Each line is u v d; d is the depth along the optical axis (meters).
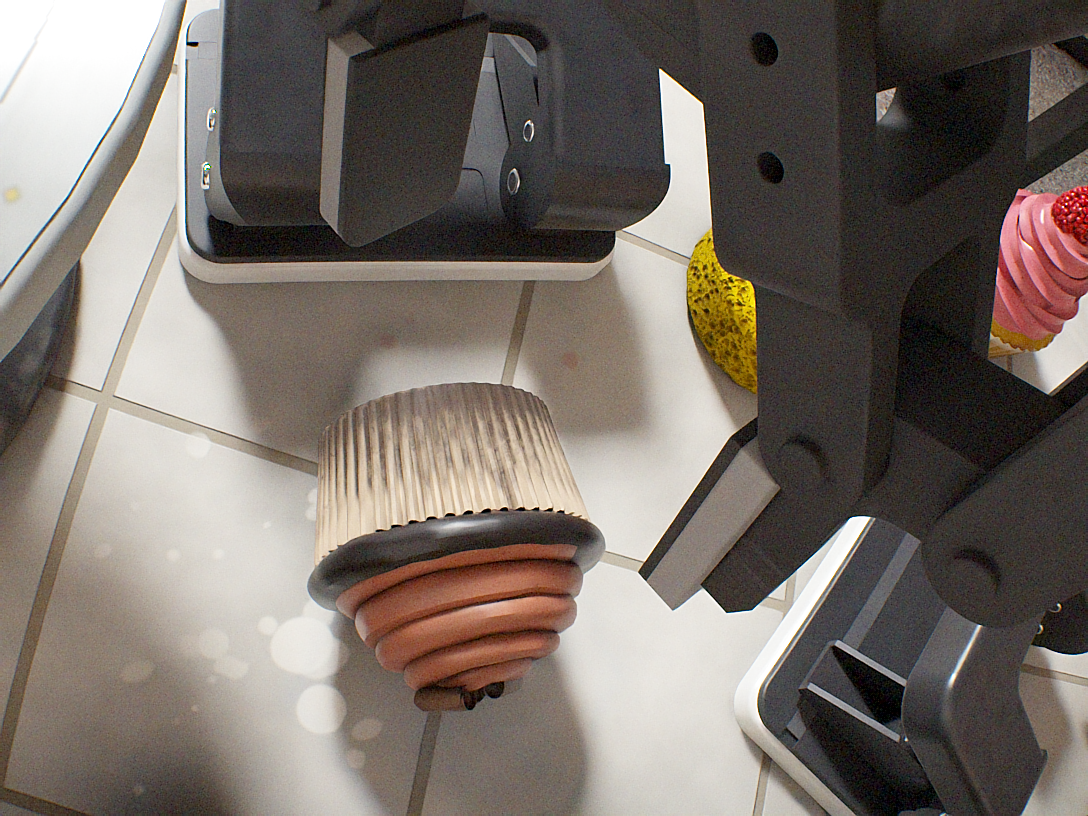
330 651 0.230
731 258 0.076
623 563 0.268
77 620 0.208
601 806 0.245
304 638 0.228
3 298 0.107
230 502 0.231
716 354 0.294
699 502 0.106
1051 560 0.070
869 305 0.073
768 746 0.264
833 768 0.263
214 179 0.212
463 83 0.135
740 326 0.280
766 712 0.259
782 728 0.260
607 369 0.285
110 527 0.217
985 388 0.086
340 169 0.134
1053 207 0.304
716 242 0.076
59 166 0.114
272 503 0.235
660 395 0.289
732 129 0.069
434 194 0.152
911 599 0.292
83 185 0.115
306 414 0.245
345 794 0.221
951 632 0.229
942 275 0.089
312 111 0.210
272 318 0.249
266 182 0.208
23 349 0.207
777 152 0.067
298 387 0.247
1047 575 0.071
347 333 0.256
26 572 0.206
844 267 0.068
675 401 0.291
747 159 0.069
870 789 0.265
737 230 0.074
